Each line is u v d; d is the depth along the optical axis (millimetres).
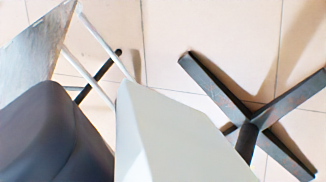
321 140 1449
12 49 130
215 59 1402
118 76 1551
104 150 77
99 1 1407
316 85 1313
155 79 1512
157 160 53
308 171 1511
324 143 1452
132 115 67
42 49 108
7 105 81
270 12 1260
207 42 1377
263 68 1368
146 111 71
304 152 1497
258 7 1263
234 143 1504
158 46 1437
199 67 1401
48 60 97
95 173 66
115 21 1431
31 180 59
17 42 134
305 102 1389
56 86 76
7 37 1603
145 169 51
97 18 1444
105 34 1470
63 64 1594
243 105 1446
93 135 77
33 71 97
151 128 64
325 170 1513
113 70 1543
